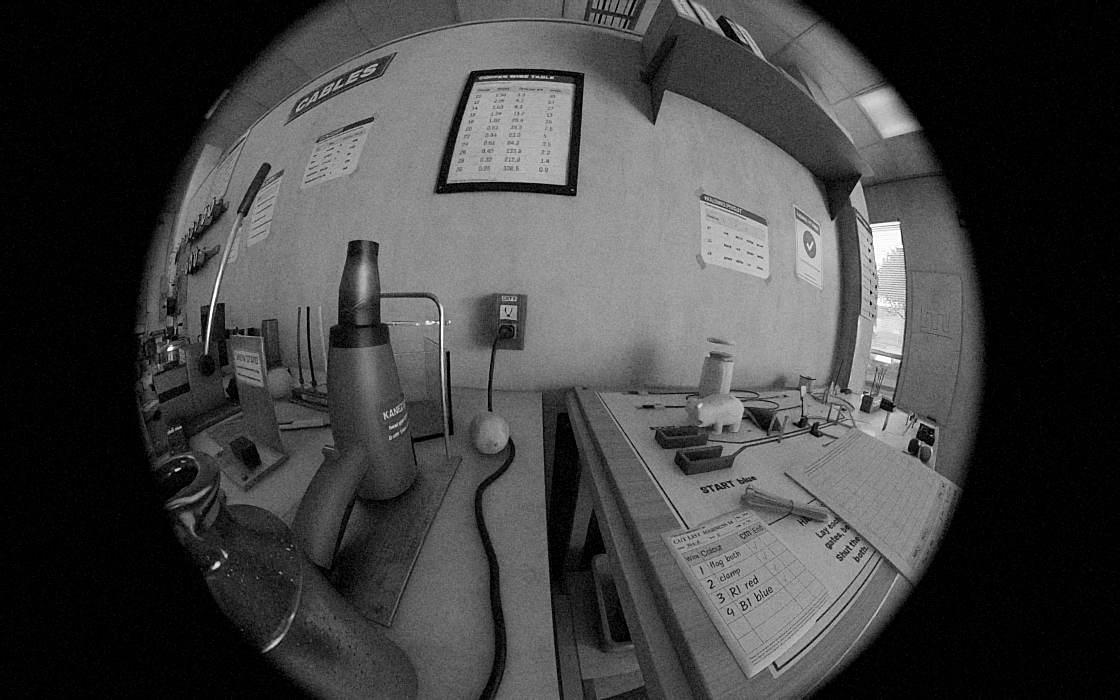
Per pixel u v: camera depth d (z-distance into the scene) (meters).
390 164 0.436
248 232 0.373
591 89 0.437
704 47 0.226
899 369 0.793
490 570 0.134
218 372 0.161
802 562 0.086
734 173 0.507
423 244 0.491
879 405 0.339
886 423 0.227
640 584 0.125
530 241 0.513
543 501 0.226
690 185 0.510
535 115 0.444
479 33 0.340
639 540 0.155
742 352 0.606
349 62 0.268
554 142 0.465
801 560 0.088
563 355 0.564
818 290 0.600
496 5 0.380
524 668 0.063
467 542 0.161
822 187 0.525
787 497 0.166
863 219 0.461
